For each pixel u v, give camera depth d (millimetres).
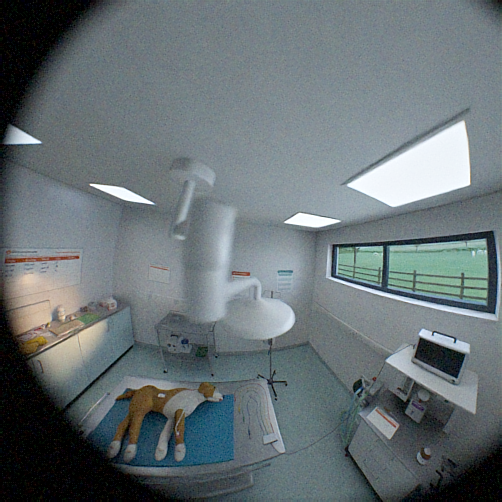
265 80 174
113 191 575
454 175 323
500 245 250
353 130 300
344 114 252
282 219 1575
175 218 444
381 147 339
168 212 1477
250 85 182
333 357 1320
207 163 473
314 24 69
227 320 414
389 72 120
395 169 422
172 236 419
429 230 724
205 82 151
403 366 397
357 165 463
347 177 564
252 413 336
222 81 160
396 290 971
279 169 547
